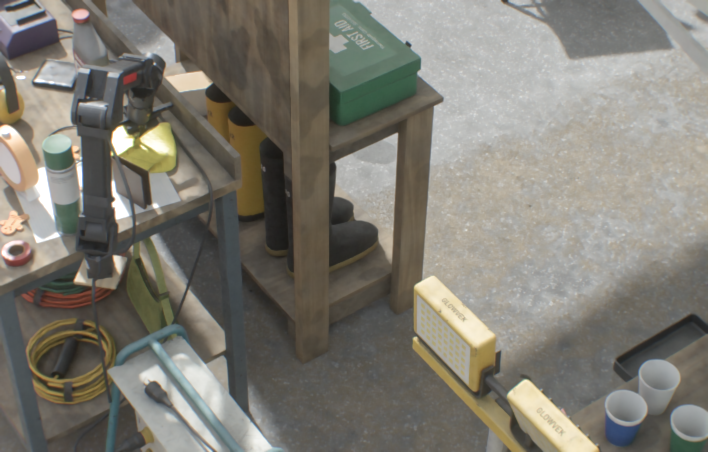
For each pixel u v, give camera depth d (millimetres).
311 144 3429
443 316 2102
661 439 2800
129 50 3494
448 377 2186
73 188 3025
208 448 2972
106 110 2809
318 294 3813
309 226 3615
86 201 2911
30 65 3551
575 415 2841
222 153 3248
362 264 4054
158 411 3041
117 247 3300
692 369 2933
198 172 3267
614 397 2773
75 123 2830
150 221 3158
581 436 1936
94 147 2847
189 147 3331
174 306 3800
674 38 1995
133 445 3193
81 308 3790
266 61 3372
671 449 2760
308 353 3951
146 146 3256
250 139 3940
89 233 2941
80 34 3307
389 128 3637
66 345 3650
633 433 2750
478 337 2067
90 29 3314
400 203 3810
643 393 2809
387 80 3513
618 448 2783
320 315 3877
